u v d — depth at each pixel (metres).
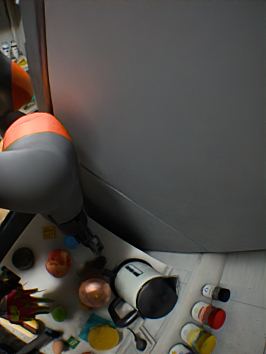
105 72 0.130
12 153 0.125
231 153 0.126
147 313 0.252
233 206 0.178
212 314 0.240
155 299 0.269
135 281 0.322
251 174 0.126
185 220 0.286
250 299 0.231
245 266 0.321
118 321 0.253
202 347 0.189
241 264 0.339
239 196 0.159
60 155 0.162
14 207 0.146
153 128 0.161
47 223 0.467
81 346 0.303
